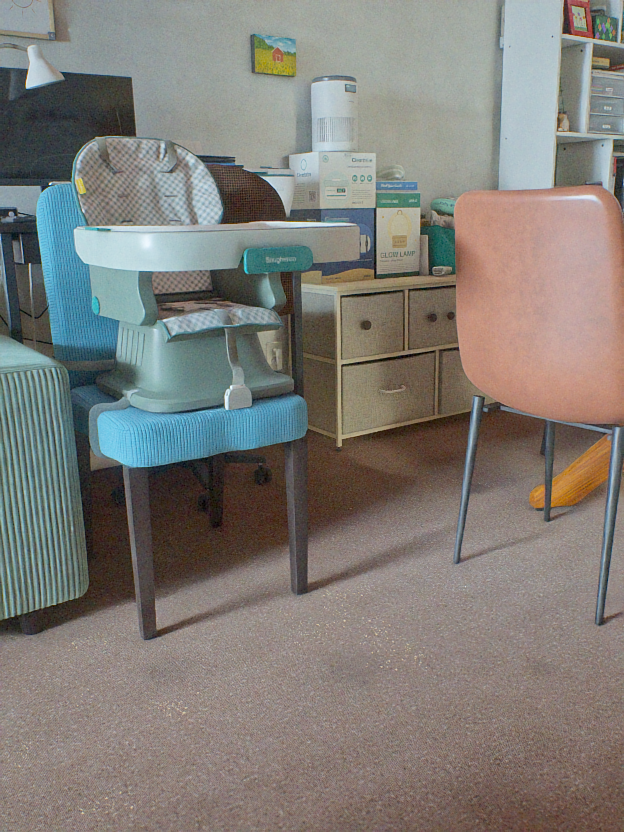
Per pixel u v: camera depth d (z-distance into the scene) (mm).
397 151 3303
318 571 1982
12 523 1586
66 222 1869
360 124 3170
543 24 3279
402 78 3246
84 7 2489
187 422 1593
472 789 1228
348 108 2878
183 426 1587
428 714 1413
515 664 1562
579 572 1950
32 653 1634
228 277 1893
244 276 1829
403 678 1523
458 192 3543
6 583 1600
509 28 3423
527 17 3338
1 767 1297
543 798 1207
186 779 1261
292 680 1523
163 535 2221
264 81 2893
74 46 2494
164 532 2242
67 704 1461
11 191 2471
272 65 2869
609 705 1428
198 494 2540
